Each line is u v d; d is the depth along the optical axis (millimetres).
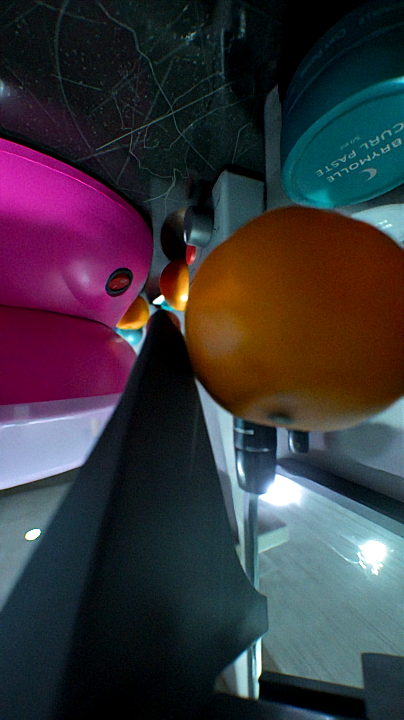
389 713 50
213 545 67
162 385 60
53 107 106
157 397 57
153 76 96
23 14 78
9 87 98
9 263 133
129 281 186
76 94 101
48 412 123
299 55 90
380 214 139
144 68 93
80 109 107
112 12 78
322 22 81
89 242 148
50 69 92
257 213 142
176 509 55
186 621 51
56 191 131
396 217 142
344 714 69
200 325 54
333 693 72
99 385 151
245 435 265
